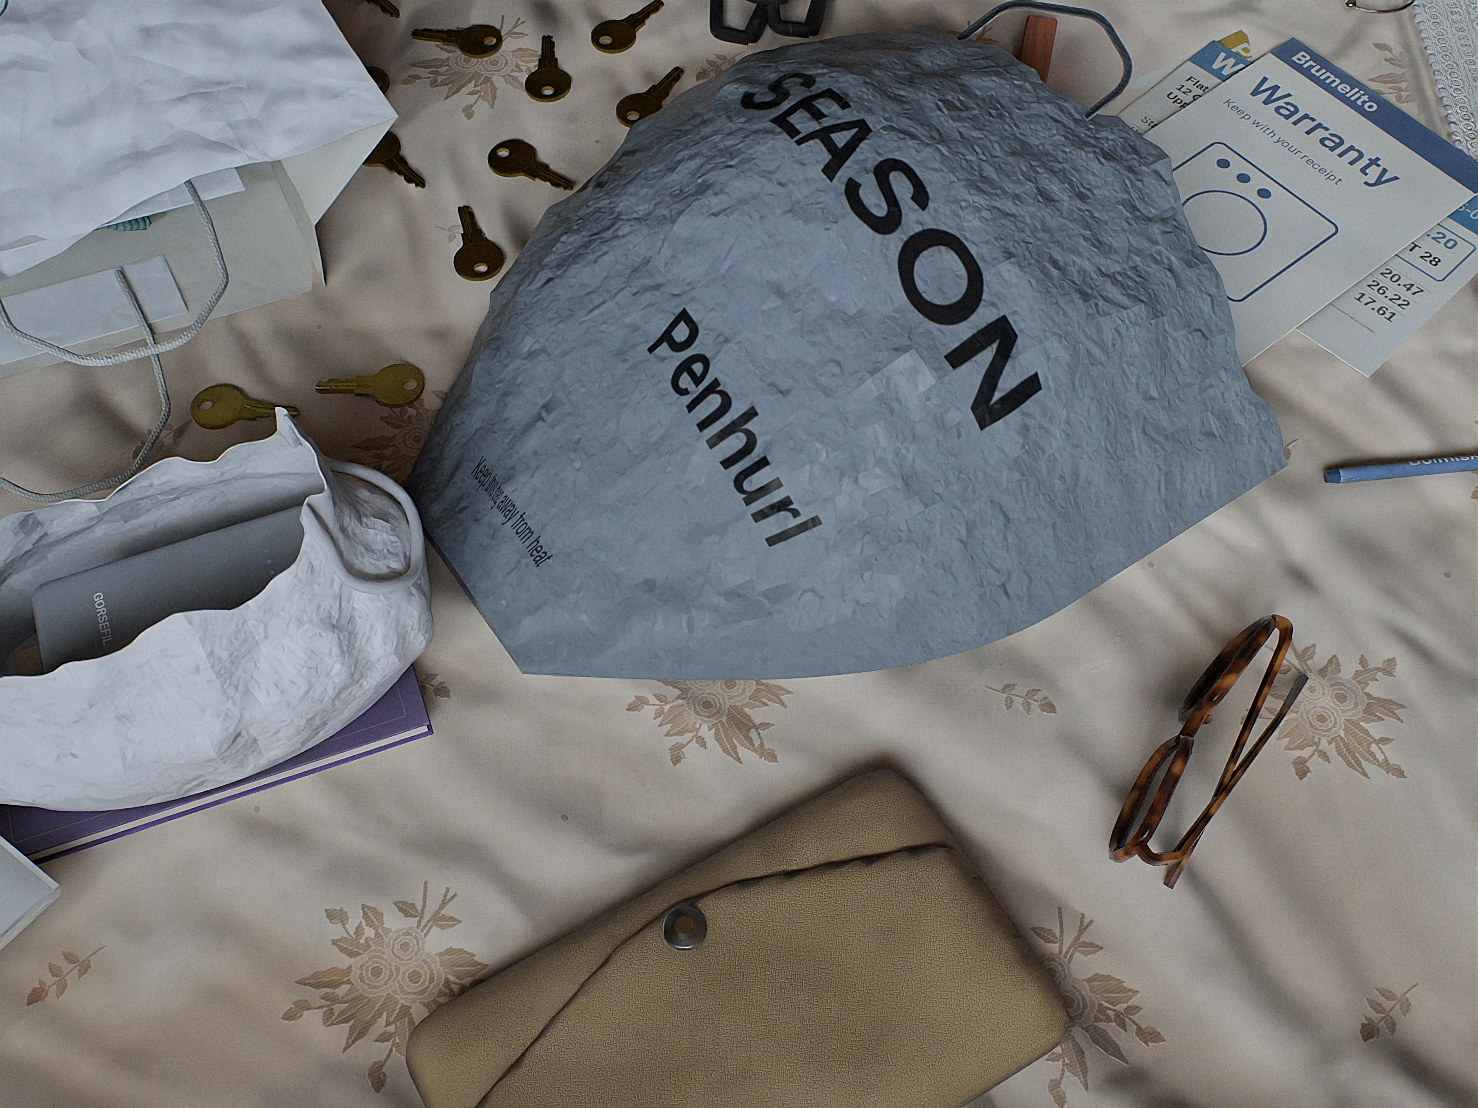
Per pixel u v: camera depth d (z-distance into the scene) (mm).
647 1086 644
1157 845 727
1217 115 960
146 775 695
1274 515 818
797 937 675
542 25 1013
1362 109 962
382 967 702
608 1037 654
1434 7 1014
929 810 720
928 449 750
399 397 859
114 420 857
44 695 665
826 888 686
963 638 775
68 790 696
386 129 833
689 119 813
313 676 698
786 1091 641
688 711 764
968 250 761
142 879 723
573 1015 658
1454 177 933
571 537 772
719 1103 640
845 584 757
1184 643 781
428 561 809
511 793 743
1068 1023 673
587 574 770
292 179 877
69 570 770
